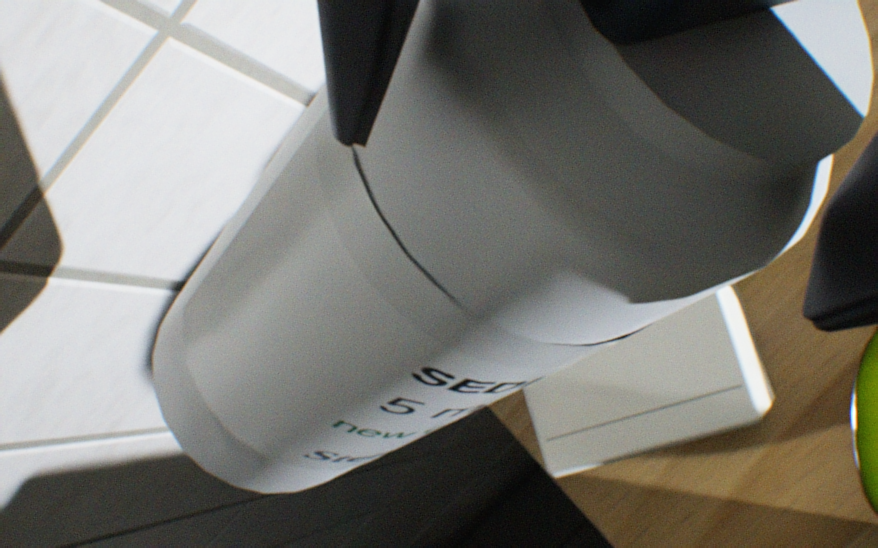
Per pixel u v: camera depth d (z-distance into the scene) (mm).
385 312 103
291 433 142
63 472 316
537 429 294
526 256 85
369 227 97
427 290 96
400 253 95
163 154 225
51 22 173
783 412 396
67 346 259
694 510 408
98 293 250
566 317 93
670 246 81
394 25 61
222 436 158
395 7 59
